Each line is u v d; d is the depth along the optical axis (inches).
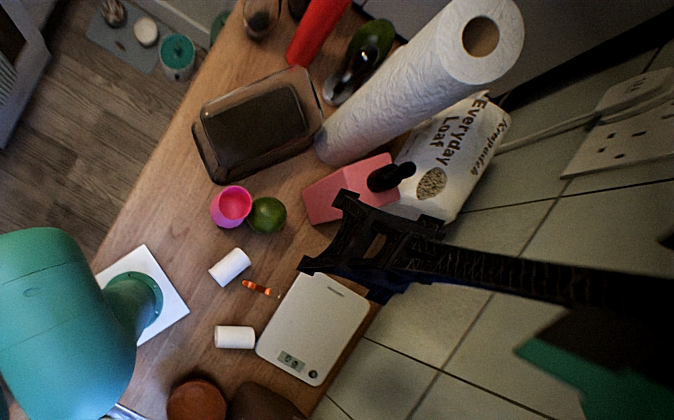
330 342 19.08
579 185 12.60
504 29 9.67
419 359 15.06
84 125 51.83
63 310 6.68
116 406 19.67
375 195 13.79
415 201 14.63
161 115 52.02
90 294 7.53
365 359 18.39
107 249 18.77
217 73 17.90
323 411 19.31
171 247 18.87
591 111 13.17
